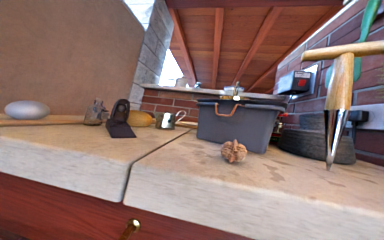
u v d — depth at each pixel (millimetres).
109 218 170
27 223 188
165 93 887
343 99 189
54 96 531
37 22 442
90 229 173
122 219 167
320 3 1032
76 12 546
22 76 434
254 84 3561
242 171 148
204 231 151
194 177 122
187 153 191
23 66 431
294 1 1042
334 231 101
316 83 505
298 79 537
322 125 280
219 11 1424
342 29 438
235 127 271
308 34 1604
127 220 166
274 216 108
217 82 3956
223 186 117
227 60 2594
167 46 1432
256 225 109
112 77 797
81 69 612
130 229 154
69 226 178
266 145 238
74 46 564
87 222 174
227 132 280
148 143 220
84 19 581
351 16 416
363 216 99
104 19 672
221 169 146
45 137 183
